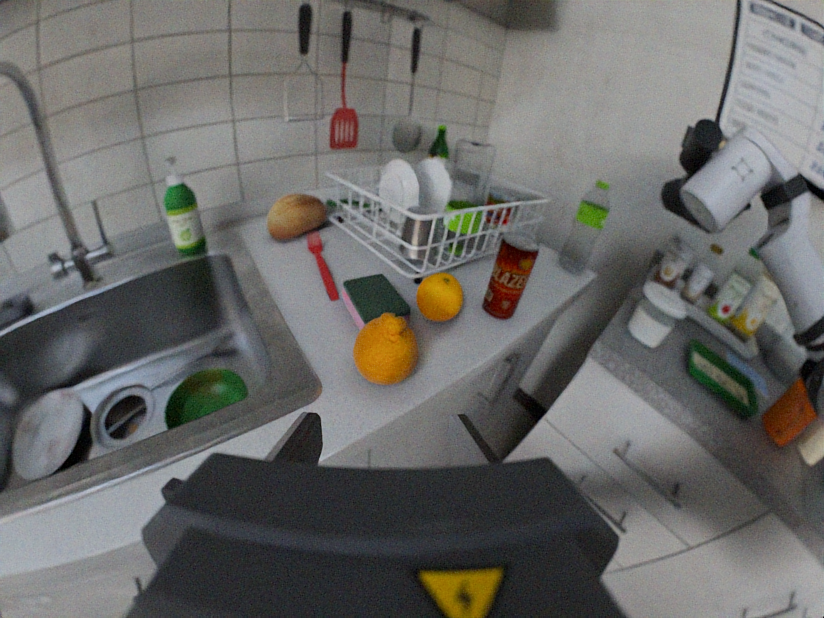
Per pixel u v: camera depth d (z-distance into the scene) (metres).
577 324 0.937
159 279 0.448
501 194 0.590
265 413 0.255
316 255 0.504
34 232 0.307
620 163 0.644
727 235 0.455
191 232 0.467
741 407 0.260
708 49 0.303
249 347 0.558
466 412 0.611
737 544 0.191
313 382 0.293
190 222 0.456
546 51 0.659
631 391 0.368
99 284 0.384
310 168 0.670
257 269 0.464
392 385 0.305
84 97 0.267
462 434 0.104
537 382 1.165
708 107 0.380
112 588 0.191
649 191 0.604
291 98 0.538
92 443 0.320
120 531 0.134
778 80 0.188
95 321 0.385
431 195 0.593
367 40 0.543
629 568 0.392
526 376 1.209
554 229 0.904
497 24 0.685
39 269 0.334
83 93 0.261
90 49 0.222
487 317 0.414
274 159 0.602
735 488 0.216
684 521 0.290
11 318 0.260
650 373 0.337
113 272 0.418
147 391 0.448
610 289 0.798
